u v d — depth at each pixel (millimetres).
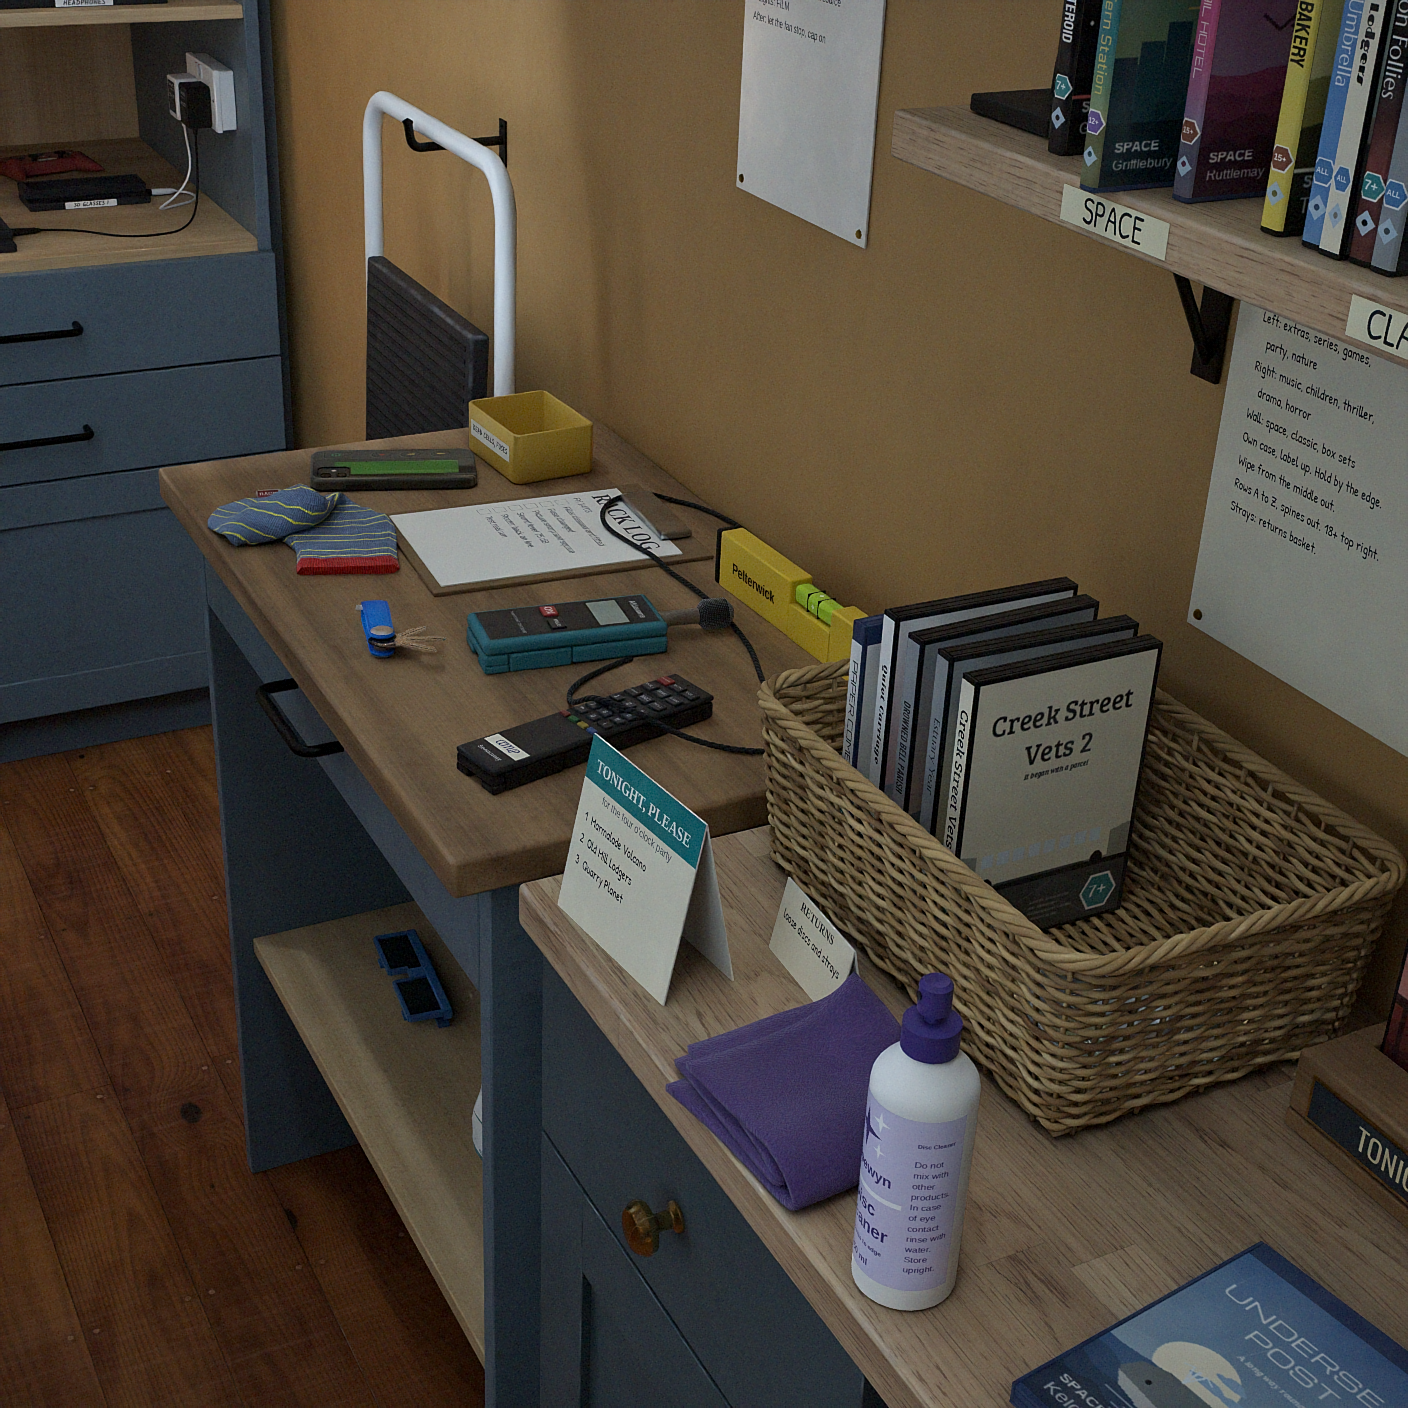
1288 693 1248
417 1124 1912
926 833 1137
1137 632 1237
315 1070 2287
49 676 3032
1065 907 1273
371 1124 1909
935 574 1581
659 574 1753
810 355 1690
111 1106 2405
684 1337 1243
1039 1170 1085
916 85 1483
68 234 2887
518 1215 1512
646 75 1862
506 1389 1588
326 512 1787
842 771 1202
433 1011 2033
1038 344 1409
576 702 1512
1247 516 1248
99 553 2985
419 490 1901
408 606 1676
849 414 1652
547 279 2152
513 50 2121
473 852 1343
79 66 3350
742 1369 1165
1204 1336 964
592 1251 1360
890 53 1505
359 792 1612
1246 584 1260
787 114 1647
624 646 1601
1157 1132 1117
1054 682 1183
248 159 2875
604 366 2062
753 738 1498
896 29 1493
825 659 1607
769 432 1778
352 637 1620
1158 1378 939
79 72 3354
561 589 1718
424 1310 2134
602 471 1964
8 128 3340
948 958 1151
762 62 1667
